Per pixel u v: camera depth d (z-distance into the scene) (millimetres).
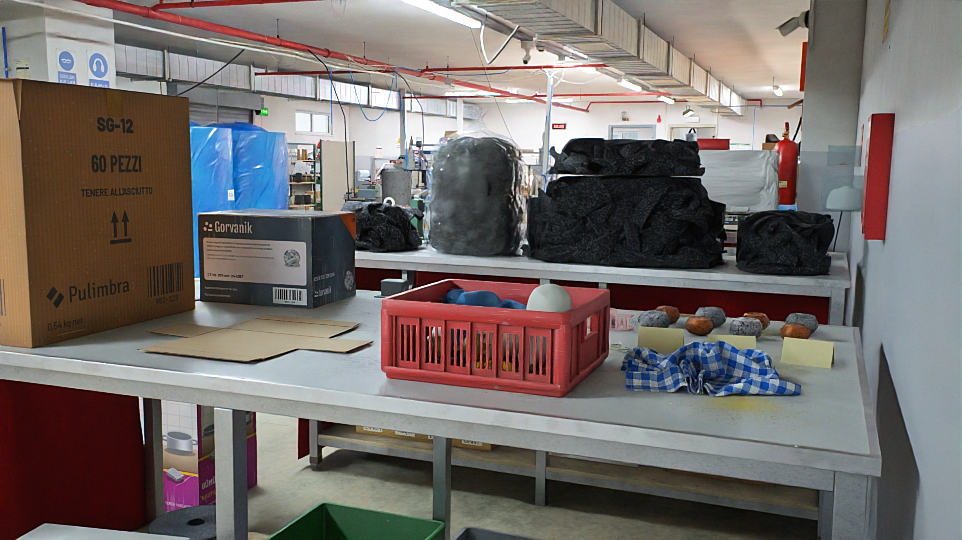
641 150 3250
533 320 1416
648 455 1286
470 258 3427
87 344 1785
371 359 1680
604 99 19308
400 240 3614
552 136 20311
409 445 3630
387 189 9517
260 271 2259
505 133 20716
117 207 1932
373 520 2499
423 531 2444
